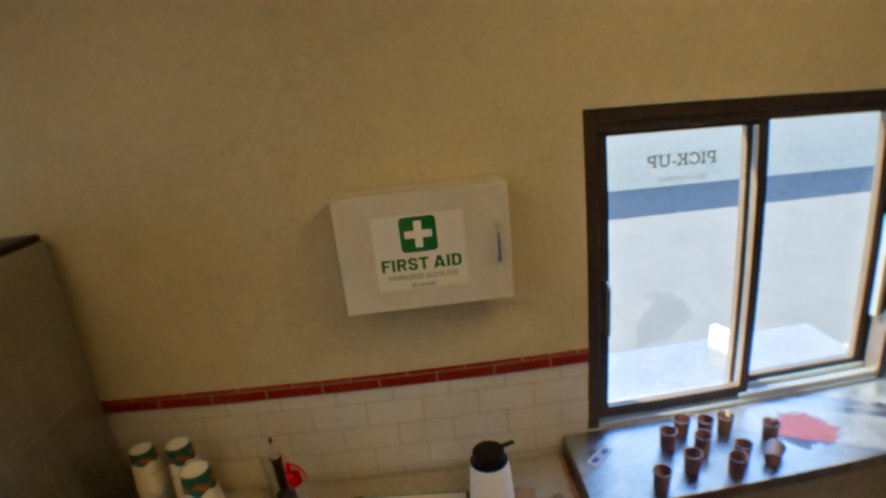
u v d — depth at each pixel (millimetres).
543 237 1257
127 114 1106
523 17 1105
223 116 1124
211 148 1143
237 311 1262
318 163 1170
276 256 1228
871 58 1174
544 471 1367
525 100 1159
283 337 1291
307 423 1370
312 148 1159
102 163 1134
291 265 1237
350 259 1119
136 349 1275
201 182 1164
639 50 1140
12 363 998
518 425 1414
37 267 1105
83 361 1226
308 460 1406
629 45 1135
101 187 1150
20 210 1150
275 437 1377
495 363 1342
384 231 1106
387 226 1103
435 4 1085
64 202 1153
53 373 1114
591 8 1107
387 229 1105
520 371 1363
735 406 1452
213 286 1239
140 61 1075
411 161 1183
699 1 1114
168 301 1243
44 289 1120
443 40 1109
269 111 1129
